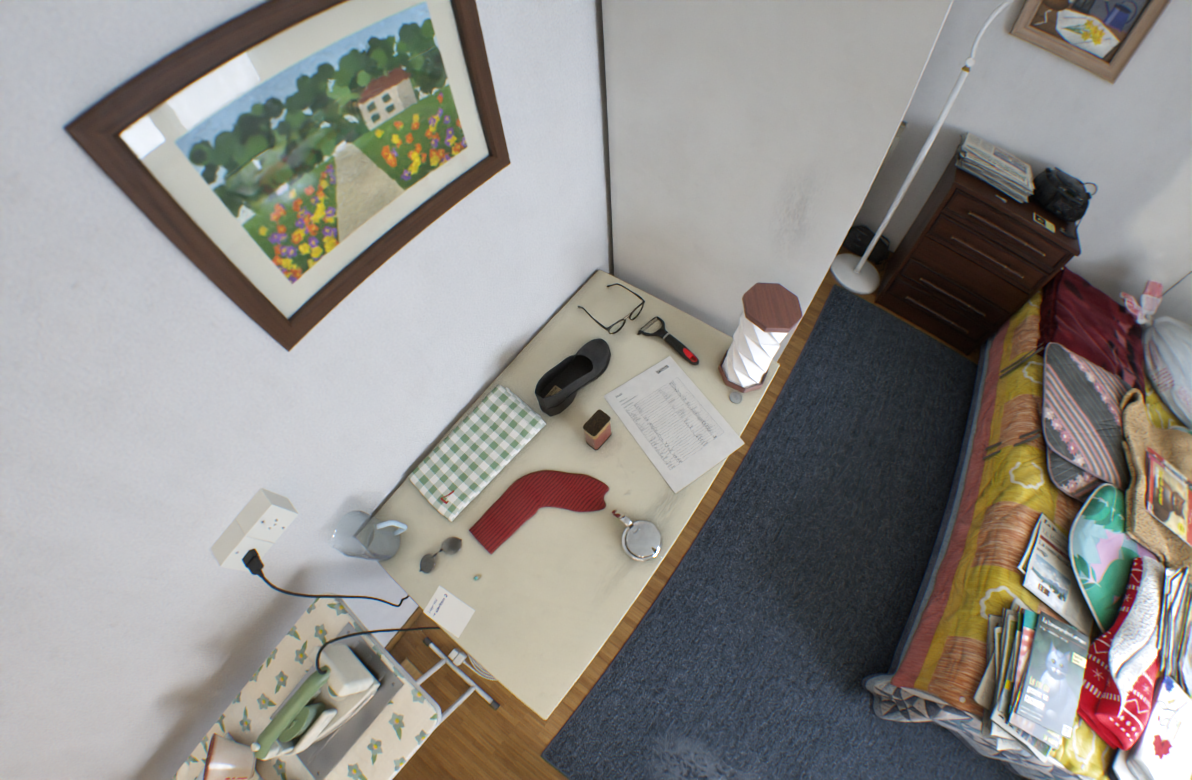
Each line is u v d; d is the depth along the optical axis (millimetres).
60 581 341
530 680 731
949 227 1481
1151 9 630
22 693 300
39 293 251
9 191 196
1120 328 1156
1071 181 1121
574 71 733
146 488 429
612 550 854
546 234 962
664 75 707
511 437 980
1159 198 976
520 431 982
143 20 223
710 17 568
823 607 1361
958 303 1688
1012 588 874
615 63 744
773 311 801
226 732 575
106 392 346
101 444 357
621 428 992
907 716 942
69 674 368
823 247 782
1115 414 979
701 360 1070
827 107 572
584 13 659
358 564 970
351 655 627
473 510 915
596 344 1070
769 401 1806
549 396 937
